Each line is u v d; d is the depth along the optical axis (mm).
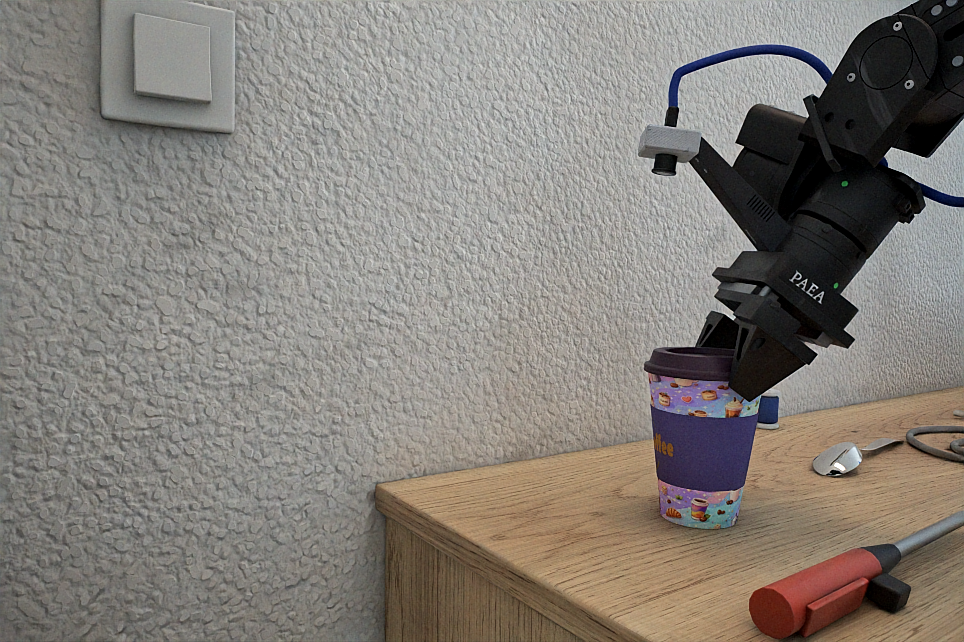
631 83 692
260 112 492
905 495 553
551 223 648
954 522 449
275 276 507
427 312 581
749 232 480
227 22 467
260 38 488
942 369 1136
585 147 664
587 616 359
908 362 1066
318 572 543
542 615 391
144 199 455
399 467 577
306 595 539
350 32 525
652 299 731
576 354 677
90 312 442
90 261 440
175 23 445
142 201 454
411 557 535
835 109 438
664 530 469
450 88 577
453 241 590
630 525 477
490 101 600
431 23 563
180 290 471
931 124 445
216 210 481
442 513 494
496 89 603
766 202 467
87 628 453
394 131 552
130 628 468
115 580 461
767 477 600
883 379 1024
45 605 439
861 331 978
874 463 652
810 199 470
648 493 550
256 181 495
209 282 482
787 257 438
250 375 502
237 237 490
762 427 798
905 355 1058
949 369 1152
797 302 429
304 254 518
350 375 546
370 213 546
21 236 418
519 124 619
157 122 448
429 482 568
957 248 1136
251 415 505
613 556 423
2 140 408
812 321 435
